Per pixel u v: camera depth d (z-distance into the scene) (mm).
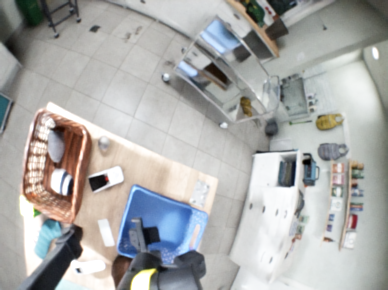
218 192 1734
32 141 195
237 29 1248
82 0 847
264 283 1356
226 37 974
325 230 857
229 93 1617
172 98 1506
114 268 298
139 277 112
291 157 1556
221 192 1758
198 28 1418
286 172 1500
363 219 475
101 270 333
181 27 1461
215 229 1686
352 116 861
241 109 2065
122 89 1240
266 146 2380
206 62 1481
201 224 446
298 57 1011
